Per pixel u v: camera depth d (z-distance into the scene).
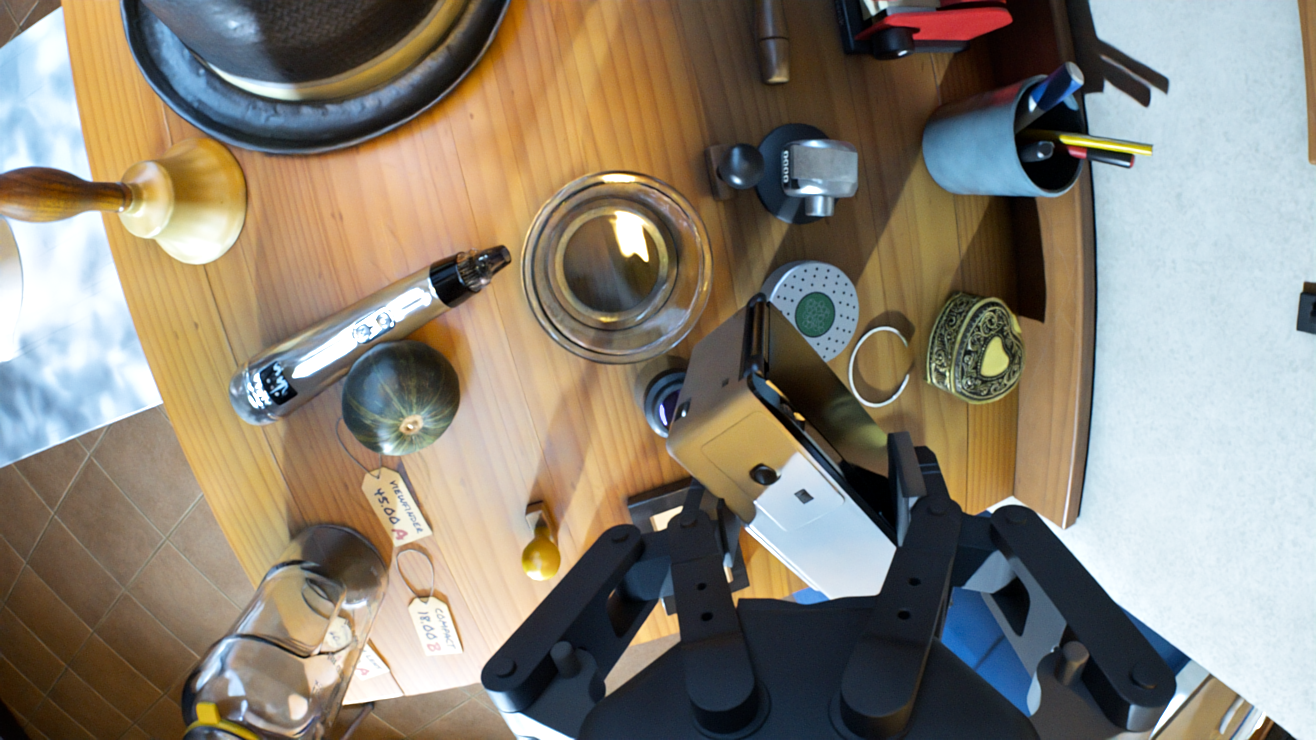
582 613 0.115
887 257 0.362
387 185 0.295
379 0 0.208
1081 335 0.331
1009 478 0.440
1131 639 0.068
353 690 0.381
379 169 0.292
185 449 0.309
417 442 0.293
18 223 0.310
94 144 0.245
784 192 0.330
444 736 1.355
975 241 0.371
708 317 0.351
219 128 0.255
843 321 0.340
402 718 1.315
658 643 1.375
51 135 0.301
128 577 1.068
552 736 0.095
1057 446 0.377
